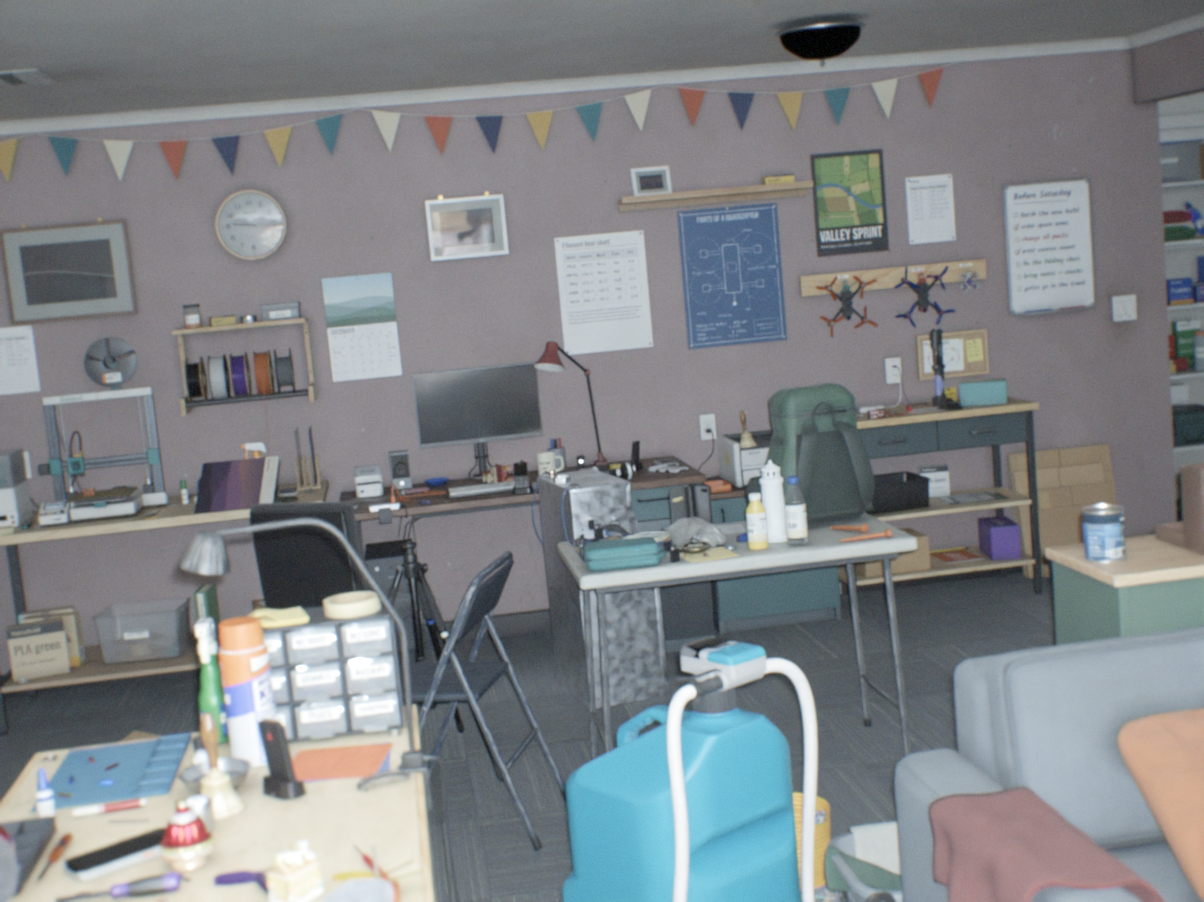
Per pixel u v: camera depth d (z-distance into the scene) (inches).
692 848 126.07
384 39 200.06
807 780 135.78
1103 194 281.15
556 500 228.60
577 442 272.27
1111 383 285.48
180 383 261.31
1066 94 278.03
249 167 258.98
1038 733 116.88
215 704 108.86
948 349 279.82
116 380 245.07
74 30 172.55
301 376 264.09
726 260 272.40
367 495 256.59
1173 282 313.73
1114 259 282.85
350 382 265.40
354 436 266.53
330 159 260.74
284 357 257.44
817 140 272.41
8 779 216.96
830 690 223.72
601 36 215.51
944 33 247.76
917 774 121.08
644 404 273.24
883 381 279.11
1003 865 100.90
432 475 269.23
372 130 261.20
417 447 268.31
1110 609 130.72
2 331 256.12
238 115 257.53
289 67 218.18
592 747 199.63
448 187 264.09
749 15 208.25
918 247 277.25
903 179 275.45
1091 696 117.19
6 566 260.56
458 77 247.53
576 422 271.85
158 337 259.95
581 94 265.57
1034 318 281.91
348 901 70.41
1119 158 280.82
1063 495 283.38
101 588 263.23
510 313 268.03
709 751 125.94
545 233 267.35
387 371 265.94
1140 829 117.56
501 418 261.67
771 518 187.61
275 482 243.95
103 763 106.84
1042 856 101.21
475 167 264.37
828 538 187.22
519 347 268.92
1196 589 130.24
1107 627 131.66
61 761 108.73
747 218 272.12
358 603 108.45
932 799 116.84
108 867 86.63
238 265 260.51
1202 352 317.18
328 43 199.13
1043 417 284.30
